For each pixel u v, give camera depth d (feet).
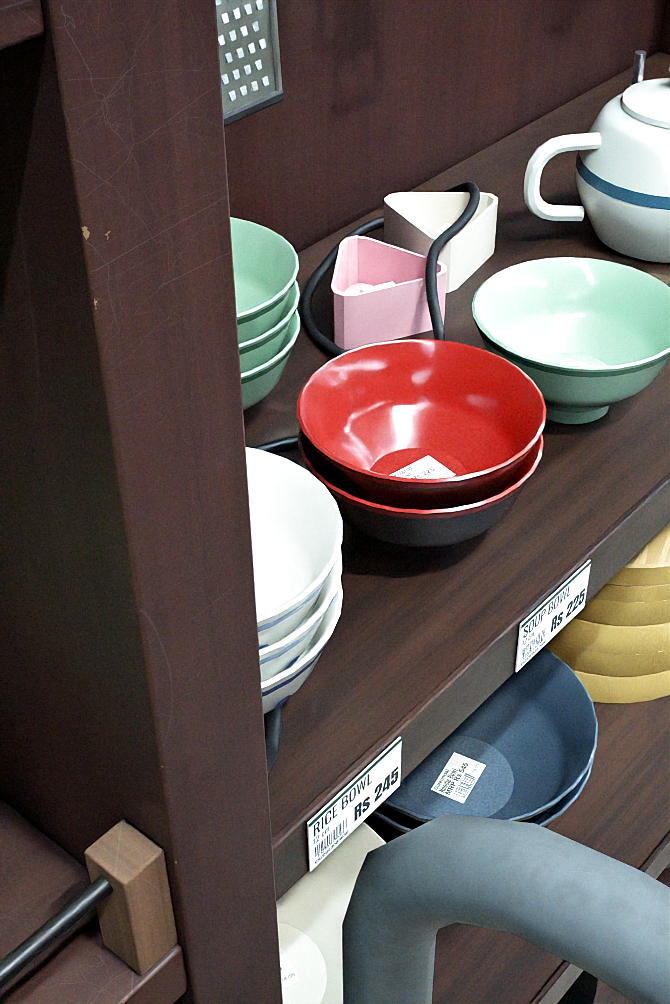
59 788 1.378
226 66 2.138
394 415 2.269
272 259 2.428
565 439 2.466
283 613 1.668
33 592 1.175
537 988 2.789
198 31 0.847
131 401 0.945
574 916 0.908
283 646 1.700
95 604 1.103
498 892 0.945
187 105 0.867
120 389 0.931
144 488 0.997
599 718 3.363
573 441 2.461
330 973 2.620
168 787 1.200
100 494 1.003
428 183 3.293
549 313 2.604
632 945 0.885
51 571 1.129
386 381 2.260
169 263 0.916
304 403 2.118
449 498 1.995
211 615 1.137
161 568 1.054
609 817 3.126
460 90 3.266
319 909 2.698
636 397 2.568
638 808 3.145
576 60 3.627
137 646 1.089
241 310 2.462
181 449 1.011
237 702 1.230
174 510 1.036
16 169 0.861
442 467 2.211
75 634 1.160
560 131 3.521
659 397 2.567
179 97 0.859
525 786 3.025
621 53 3.800
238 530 1.115
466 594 2.146
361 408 2.252
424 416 2.270
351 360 2.222
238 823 1.329
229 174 2.756
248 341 2.248
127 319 0.907
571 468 2.398
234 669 1.202
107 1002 1.315
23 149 0.844
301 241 3.032
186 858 1.278
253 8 2.136
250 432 2.495
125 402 0.940
